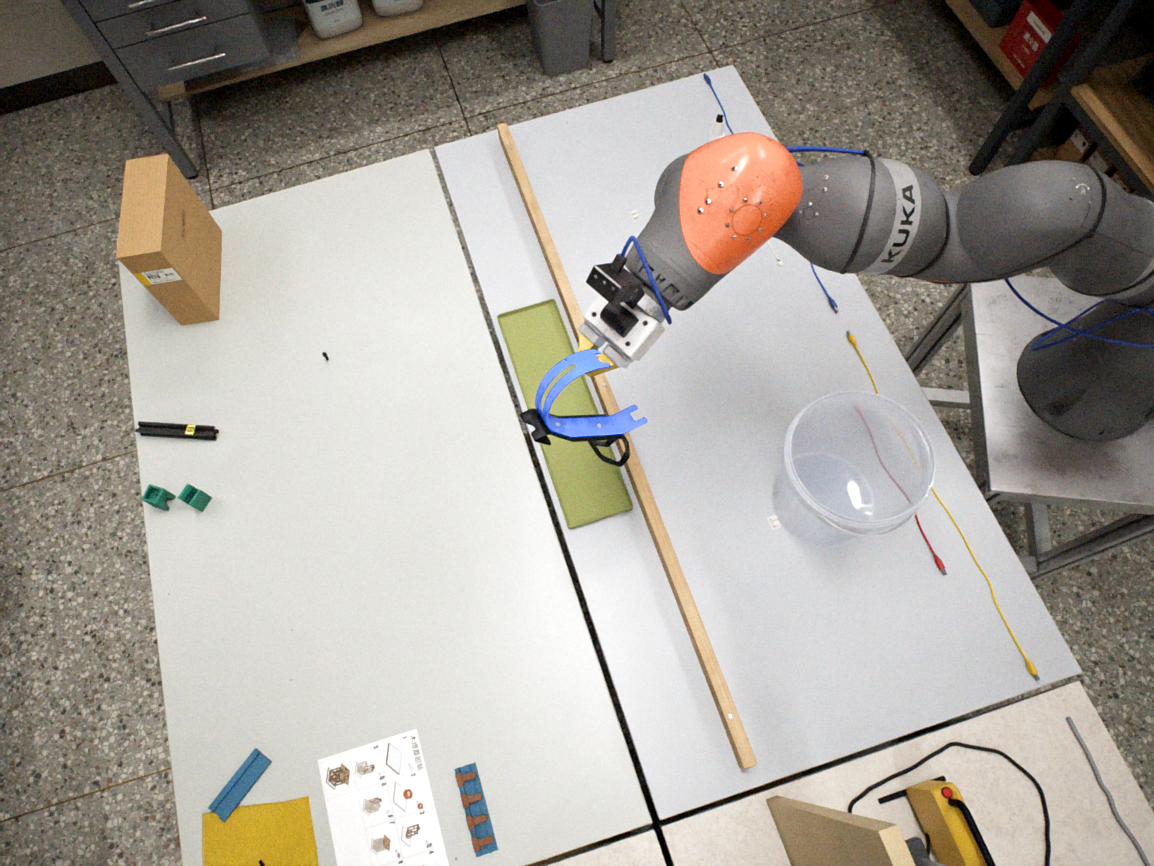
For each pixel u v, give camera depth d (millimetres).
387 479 1254
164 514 1253
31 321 2373
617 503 1212
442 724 1101
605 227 1424
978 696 1072
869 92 2533
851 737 1062
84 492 2133
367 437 1286
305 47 2533
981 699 1070
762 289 1353
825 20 2674
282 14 2604
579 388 1294
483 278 1396
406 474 1255
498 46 2717
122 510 2105
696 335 1324
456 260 1415
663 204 833
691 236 809
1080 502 1340
